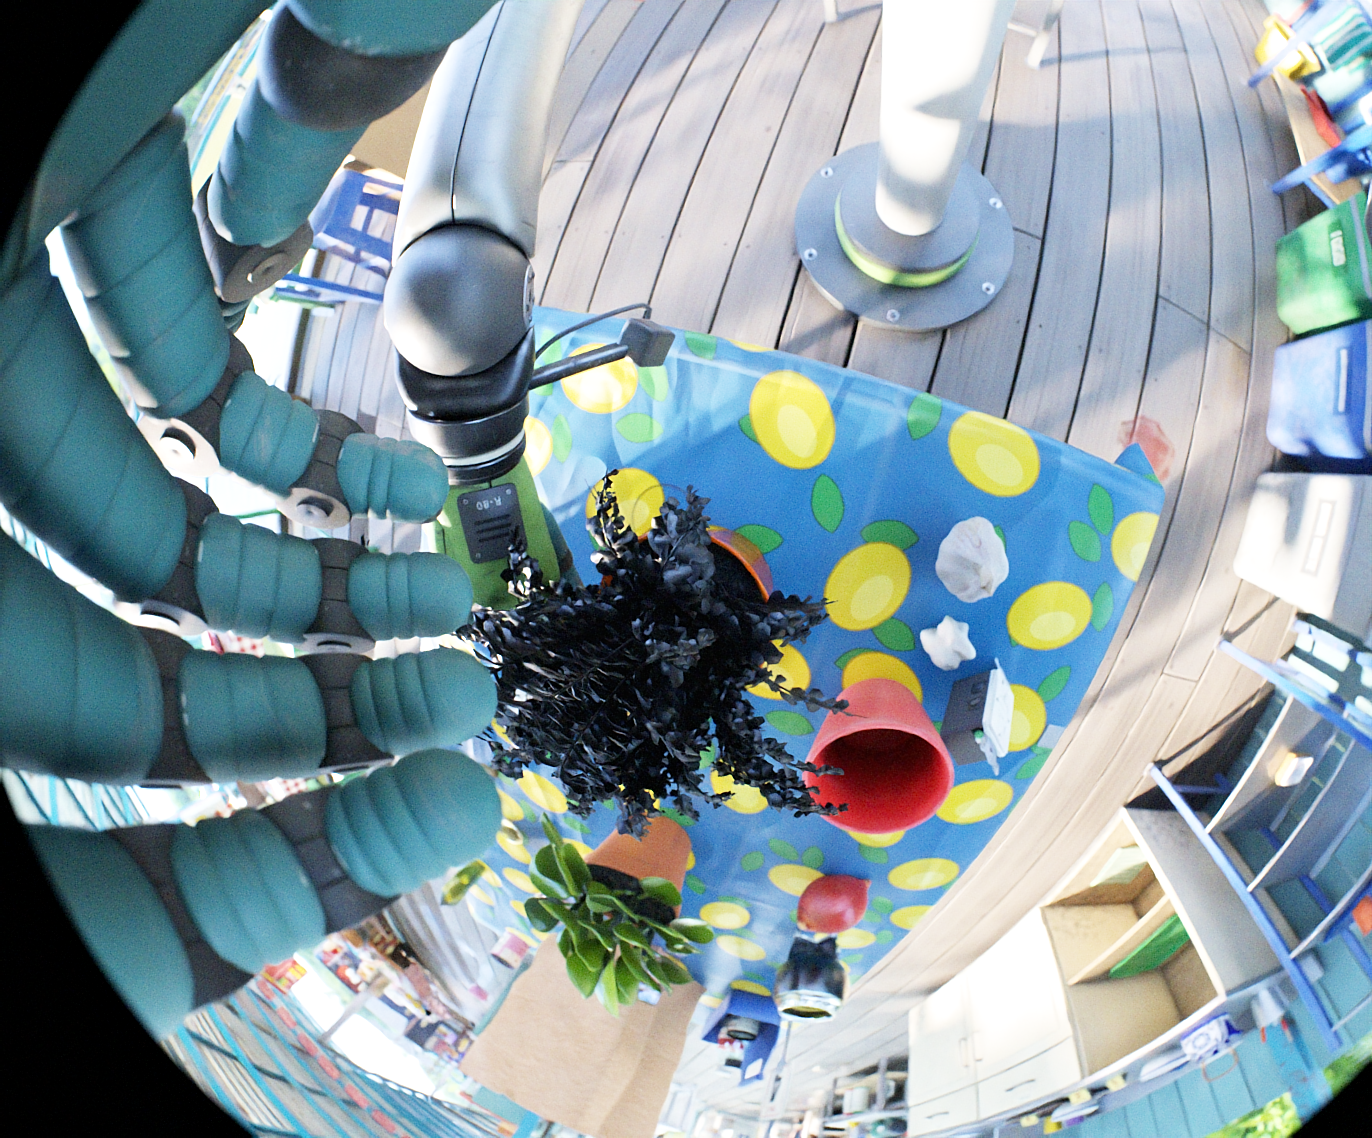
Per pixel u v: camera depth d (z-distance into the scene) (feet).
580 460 1.264
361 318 4.314
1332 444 1.822
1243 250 2.456
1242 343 2.652
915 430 1.096
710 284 3.504
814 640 1.213
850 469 1.138
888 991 4.391
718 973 1.565
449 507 0.669
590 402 1.235
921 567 1.139
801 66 3.034
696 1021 1.747
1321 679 2.231
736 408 1.165
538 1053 0.846
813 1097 5.997
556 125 3.514
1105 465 1.015
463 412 0.592
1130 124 2.505
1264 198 2.208
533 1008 1.139
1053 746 1.126
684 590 0.541
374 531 4.647
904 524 1.133
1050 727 1.121
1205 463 2.923
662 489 1.229
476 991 1.215
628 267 3.605
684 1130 11.801
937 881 1.266
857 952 1.389
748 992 1.545
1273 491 2.525
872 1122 3.393
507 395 0.616
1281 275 2.289
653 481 1.231
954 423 1.075
